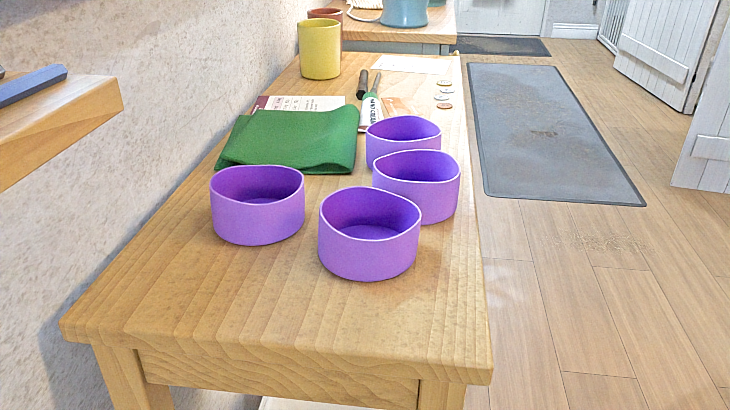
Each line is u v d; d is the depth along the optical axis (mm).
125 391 481
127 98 536
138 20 546
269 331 414
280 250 508
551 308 1558
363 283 466
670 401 1275
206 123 735
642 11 3331
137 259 494
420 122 687
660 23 3134
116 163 525
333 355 400
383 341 406
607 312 1545
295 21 1171
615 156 2464
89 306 437
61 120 222
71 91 239
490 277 1682
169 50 616
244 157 646
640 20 3355
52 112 217
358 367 403
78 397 492
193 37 675
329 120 749
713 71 1942
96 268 505
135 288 458
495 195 2135
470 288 461
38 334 433
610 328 1488
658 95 3154
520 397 1281
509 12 4461
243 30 852
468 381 396
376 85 922
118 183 531
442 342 405
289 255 501
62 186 449
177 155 655
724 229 1935
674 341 1447
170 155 637
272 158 656
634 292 1624
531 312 1543
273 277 472
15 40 387
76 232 472
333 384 448
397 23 1164
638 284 1657
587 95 3218
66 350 470
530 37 4514
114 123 517
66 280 463
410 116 689
